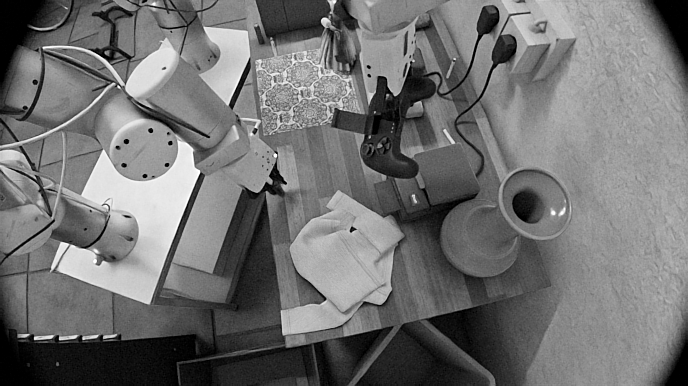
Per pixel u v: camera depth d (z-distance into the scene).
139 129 0.425
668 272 0.432
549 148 0.688
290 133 0.851
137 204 0.920
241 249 1.448
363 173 0.808
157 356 1.124
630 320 0.526
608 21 0.454
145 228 0.895
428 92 0.482
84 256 0.868
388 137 0.512
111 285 0.840
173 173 0.952
